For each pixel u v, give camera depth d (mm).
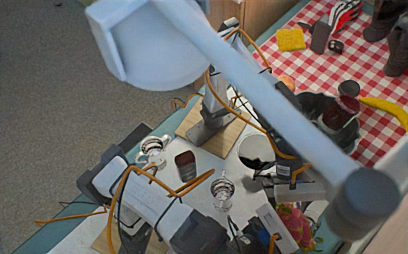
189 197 1180
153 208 661
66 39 2472
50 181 1988
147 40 400
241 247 706
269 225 689
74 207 1179
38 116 2188
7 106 2226
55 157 2056
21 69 2357
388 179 265
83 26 2525
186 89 2255
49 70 2350
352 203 257
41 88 2284
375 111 1314
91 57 2395
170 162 1241
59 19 2558
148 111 2185
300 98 1265
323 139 283
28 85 2297
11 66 2370
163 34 401
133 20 411
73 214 1168
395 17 1398
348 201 260
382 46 1453
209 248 631
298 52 1455
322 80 1386
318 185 745
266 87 308
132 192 679
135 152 1264
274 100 302
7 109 2216
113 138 2103
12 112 2205
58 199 1939
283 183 797
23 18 2565
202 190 1190
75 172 2008
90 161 2037
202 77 1967
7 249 1830
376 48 1449
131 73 426
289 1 1662
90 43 2452
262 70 805
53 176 2002
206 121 1242
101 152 2062
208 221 644
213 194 1069
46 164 2037
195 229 638
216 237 639
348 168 271
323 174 280
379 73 1392
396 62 1322
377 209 255
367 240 848
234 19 882
